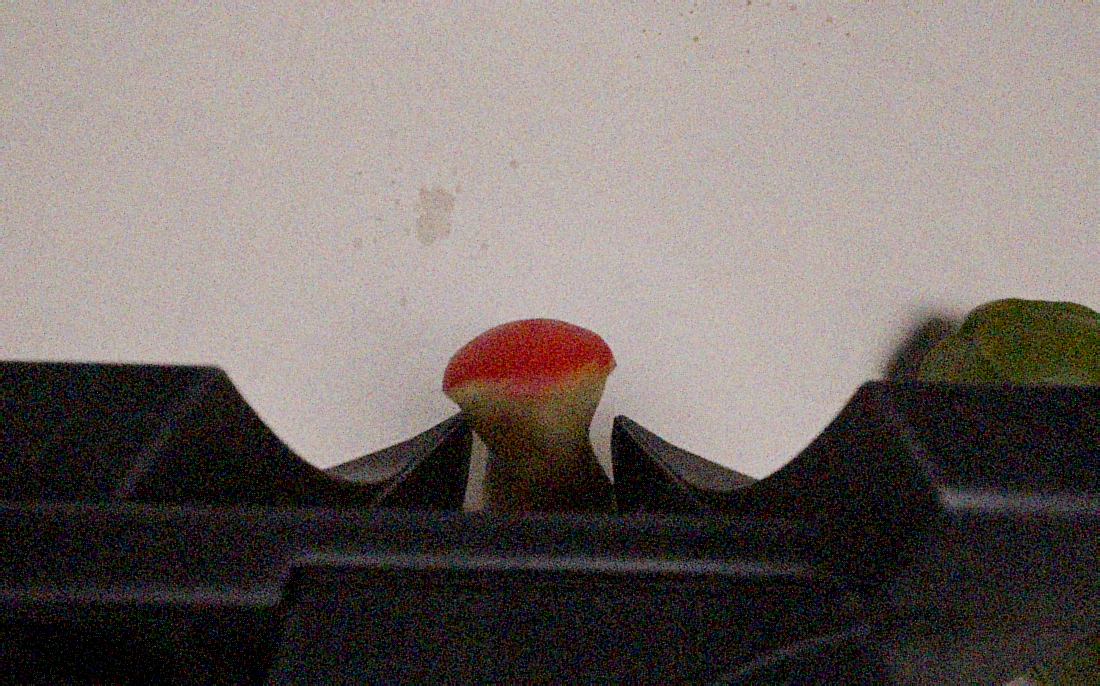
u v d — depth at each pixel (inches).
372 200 8.24
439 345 8.06
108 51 8.37
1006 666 1.99
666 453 4.16
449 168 8.32
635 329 8.15
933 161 8.50
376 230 8.20
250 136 8.30
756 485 2.40
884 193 8.44
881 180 8.45
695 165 8.41
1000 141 8.56
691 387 8.08
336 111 8.36
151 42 8.40
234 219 8.17
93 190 8.16
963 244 8.39
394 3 8.55
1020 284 8.35
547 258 8.22
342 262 8.15
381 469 3.52
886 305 8.27
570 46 8.55
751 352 8.15
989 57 8.69
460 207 8.26
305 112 8.35
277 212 8.19
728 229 8.33
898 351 8.21
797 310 8.23
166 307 8.02
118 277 8.05
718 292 8.23
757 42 8.62
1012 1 8.79
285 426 7.90
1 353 7.91
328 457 7.87
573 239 8.26
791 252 8.31
